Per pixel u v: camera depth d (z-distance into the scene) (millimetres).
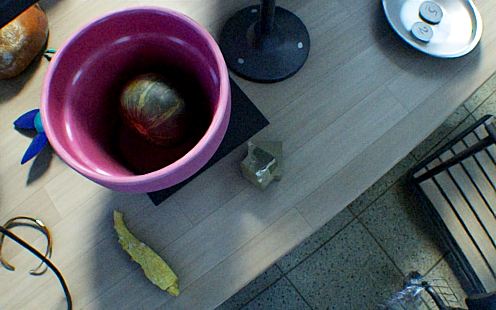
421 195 1217
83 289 362
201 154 272
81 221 379
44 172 392
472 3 423
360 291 1233
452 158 938
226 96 277
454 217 1185
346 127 405
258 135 402
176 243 375
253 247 374
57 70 288
